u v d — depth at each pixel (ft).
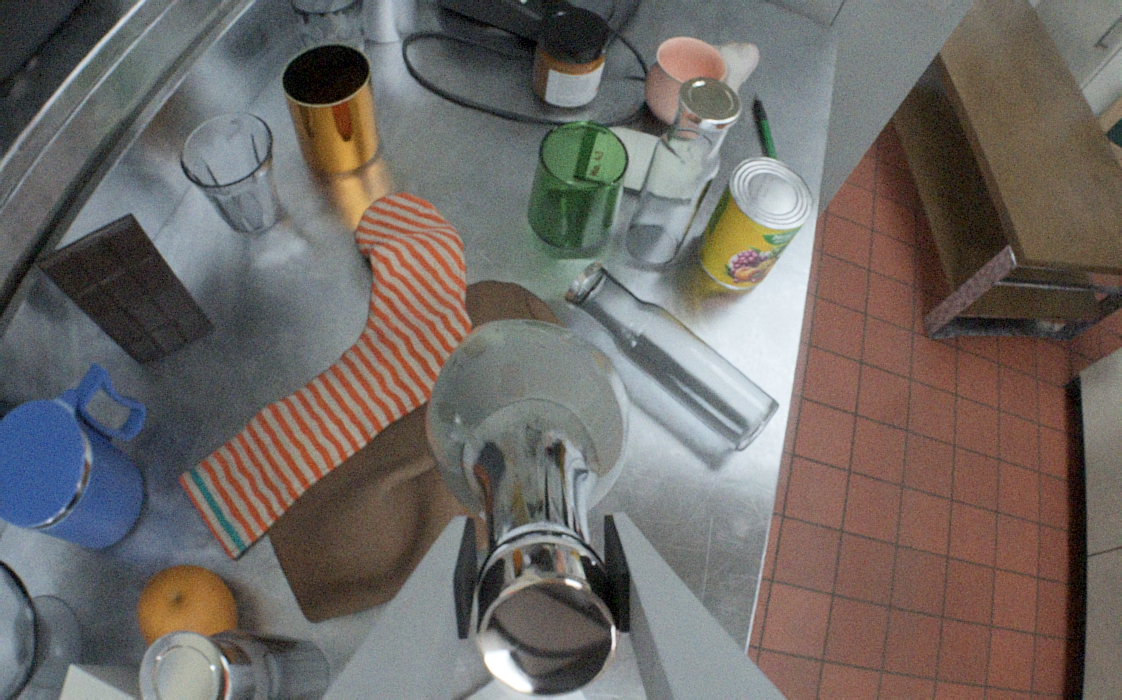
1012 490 5.609
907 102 6.709
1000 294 5.849
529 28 2.270
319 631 1.373
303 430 1.502
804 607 4.684
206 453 1.458
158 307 1.369
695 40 2.198
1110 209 5.473
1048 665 4.957
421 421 1.589
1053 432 6.027
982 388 6.002
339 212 1.843
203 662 0.789
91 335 1.451
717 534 1.745
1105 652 4.521
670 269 2.063
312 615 1.349
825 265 6.101
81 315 1.390
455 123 2.089
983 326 6.207
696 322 2.006
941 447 5.596
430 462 1.519
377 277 1.702
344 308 1.727
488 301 1.805
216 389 1.531
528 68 2.276
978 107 5.503
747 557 1.738
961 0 2.861
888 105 3.523
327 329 1.688
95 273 1.132
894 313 6.084
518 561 0.448
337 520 1.413
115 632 1.206
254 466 1.451
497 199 2.006
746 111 2.463
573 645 0.430
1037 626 5.091
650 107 2.238
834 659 4.565
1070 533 5.585
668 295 2.021
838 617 4.714
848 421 5.457
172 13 1.049
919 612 4.889
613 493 1.720
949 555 5.170
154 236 1.631
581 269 1.979
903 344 5.958
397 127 2.024
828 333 5.781
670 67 2.313
